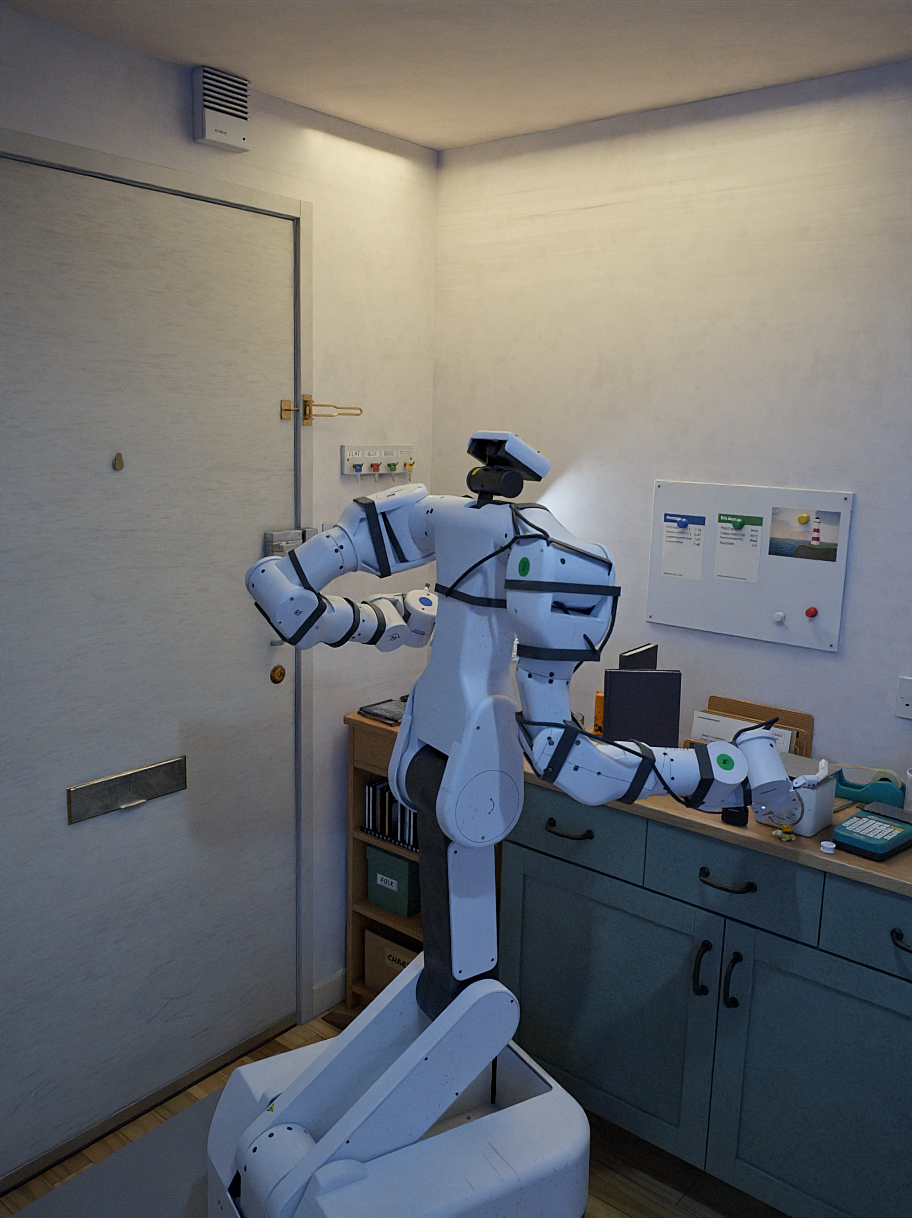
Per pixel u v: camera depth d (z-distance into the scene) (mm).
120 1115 2293
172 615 2221
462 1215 1614
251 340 2283
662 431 2348
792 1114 1912
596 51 1916
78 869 2128
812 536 2146
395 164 2550
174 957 2357
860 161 1999
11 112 1808
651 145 2276
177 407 2158
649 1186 2166
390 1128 1714
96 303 1983
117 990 2247
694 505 2311
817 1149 1889
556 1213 1722
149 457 2122
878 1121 1806
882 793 2025
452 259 2676
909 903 1714
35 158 1839
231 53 1977
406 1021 1887
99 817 2150
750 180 2143
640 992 2100
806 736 2154
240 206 2210
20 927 2043
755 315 2173
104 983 2218
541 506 1612
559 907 2208
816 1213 1898
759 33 1808
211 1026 2475
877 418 2040
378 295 2568
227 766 2400
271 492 2388
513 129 2442
